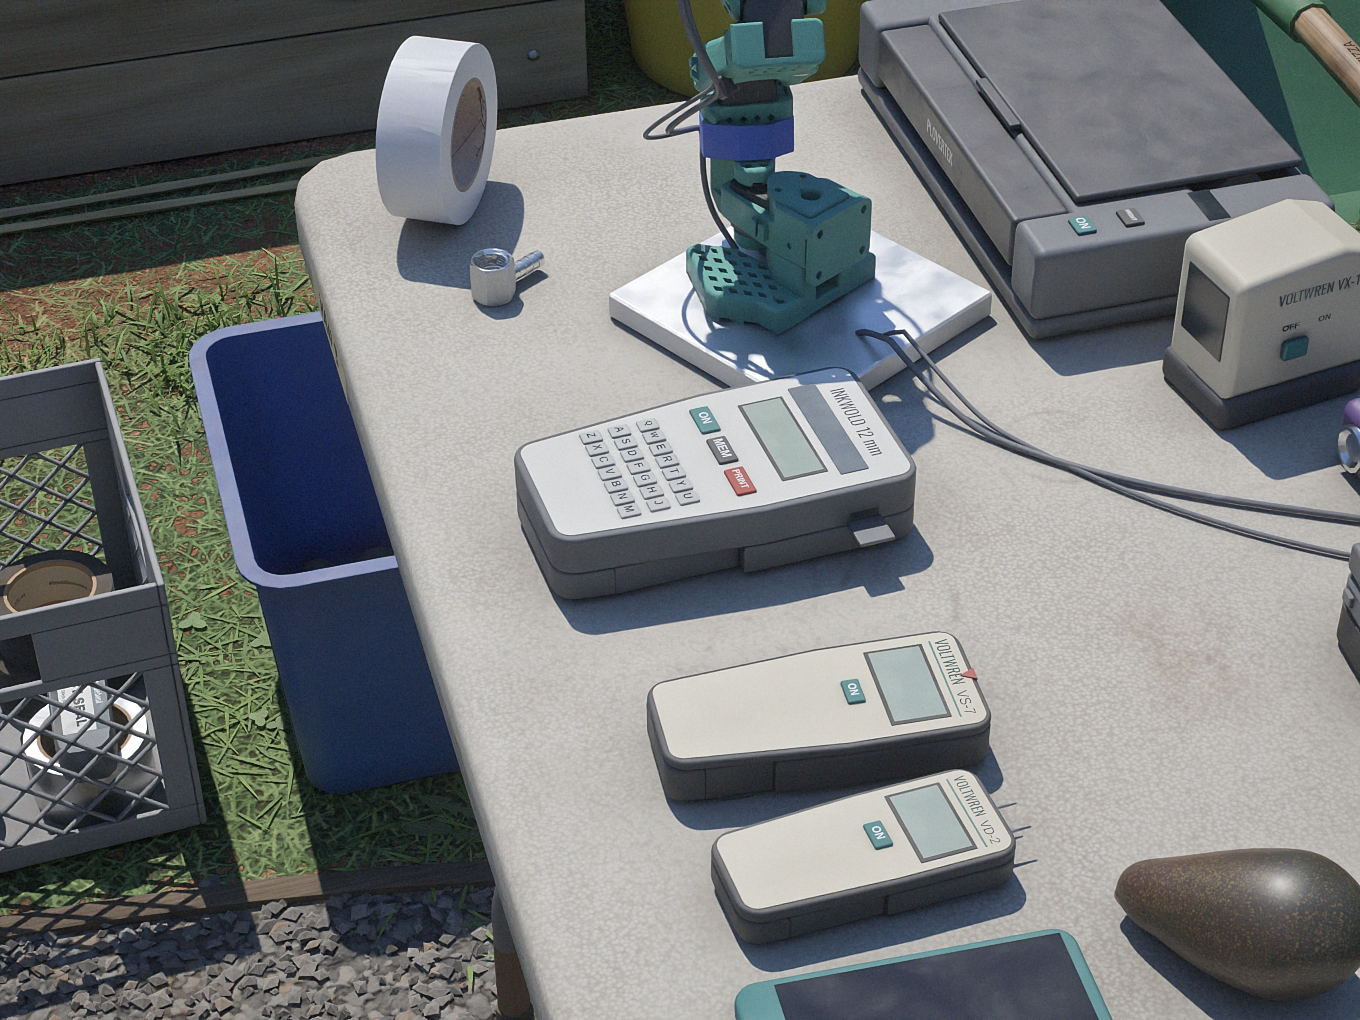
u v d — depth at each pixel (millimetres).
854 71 3253
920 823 1183
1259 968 1100
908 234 1613
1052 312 1505
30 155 3042
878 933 1168
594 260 1594
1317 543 1377
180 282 2901
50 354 2775
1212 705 1281
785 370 1473
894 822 1185
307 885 2185
